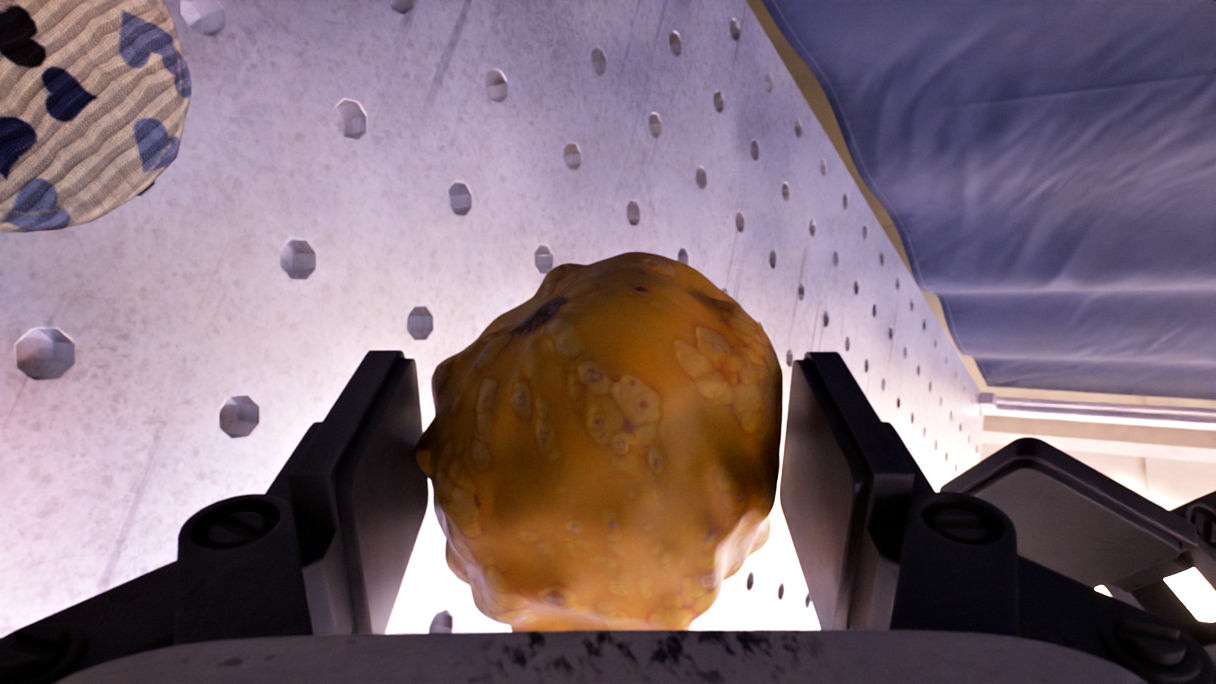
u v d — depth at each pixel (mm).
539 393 112
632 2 392
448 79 296
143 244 211
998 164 611
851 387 123
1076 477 162
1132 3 455
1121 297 785
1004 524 96
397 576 124
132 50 203
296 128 246
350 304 263
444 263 296
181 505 220
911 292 797
